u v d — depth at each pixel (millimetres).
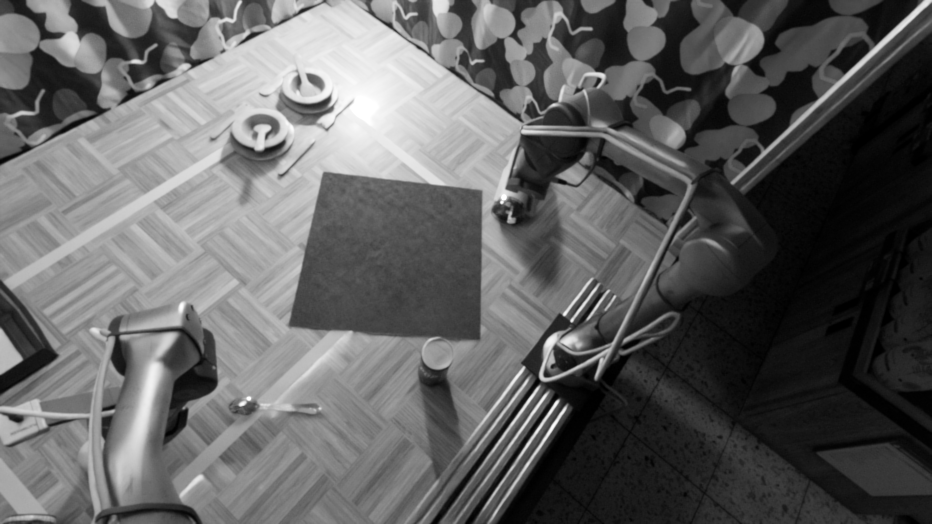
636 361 1760
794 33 720
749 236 458
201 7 1034
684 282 508
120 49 961
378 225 990
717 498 1572
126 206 918
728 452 1654
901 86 2483
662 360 1780
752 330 1911
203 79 1100
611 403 1667
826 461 1536
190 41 1074
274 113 1044
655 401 1698
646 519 1504
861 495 1536
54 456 709
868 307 1401
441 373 774
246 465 745
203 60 1229
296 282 902
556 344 781
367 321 887
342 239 960
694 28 808
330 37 1238
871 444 1349
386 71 1213
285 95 1102
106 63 967
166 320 467
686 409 1703
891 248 1512
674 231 458
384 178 1050
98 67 953
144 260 873
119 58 974
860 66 665
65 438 722
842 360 1370
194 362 483
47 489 688
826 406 1378
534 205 1064
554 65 1036
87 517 681
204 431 757
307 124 1088
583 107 539
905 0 620
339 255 942
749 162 894
